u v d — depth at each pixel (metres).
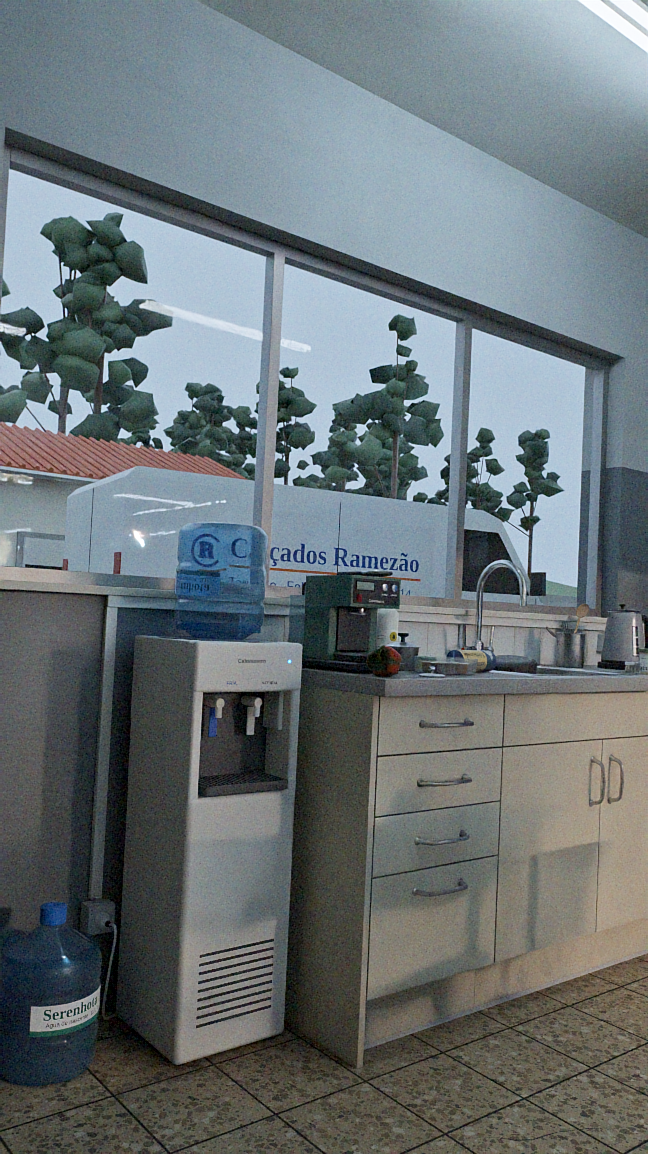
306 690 2.334
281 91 2.687
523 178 3.373
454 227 3.144
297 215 2.723
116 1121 1.836
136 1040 2.186
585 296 3.609
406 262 3.002
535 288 3.416
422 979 2.227
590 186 3.452
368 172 2.899
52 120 2.252
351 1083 2.030
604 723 2.695
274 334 2.762
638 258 3.839
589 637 3.613
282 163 2.689
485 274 3.243
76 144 2.291
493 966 2.485
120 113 2.366
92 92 2.318
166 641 2.186
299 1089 1.994
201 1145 1.767
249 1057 2.128
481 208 3.230
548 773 2.531
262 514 2.734
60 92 2.265
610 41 2.599
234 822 2.134
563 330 3.521
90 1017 2.018
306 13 2.540
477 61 2.720
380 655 2.185
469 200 3.191
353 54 2.714
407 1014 2.284
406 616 2.970
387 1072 2.088
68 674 2.277
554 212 3.487
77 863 2.291
